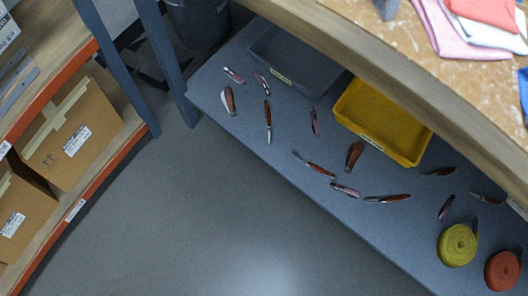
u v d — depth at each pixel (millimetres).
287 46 1250
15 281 958
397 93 374
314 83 1186
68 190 1098
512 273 868
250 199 1258
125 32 1480
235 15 1613
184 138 1354
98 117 1061
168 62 1005
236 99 1165
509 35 369
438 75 356
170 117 1392
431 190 1036
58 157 976
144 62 1412
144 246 1184
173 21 1395
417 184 1045
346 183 1049
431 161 1075
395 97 381
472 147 342
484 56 359
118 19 1396
